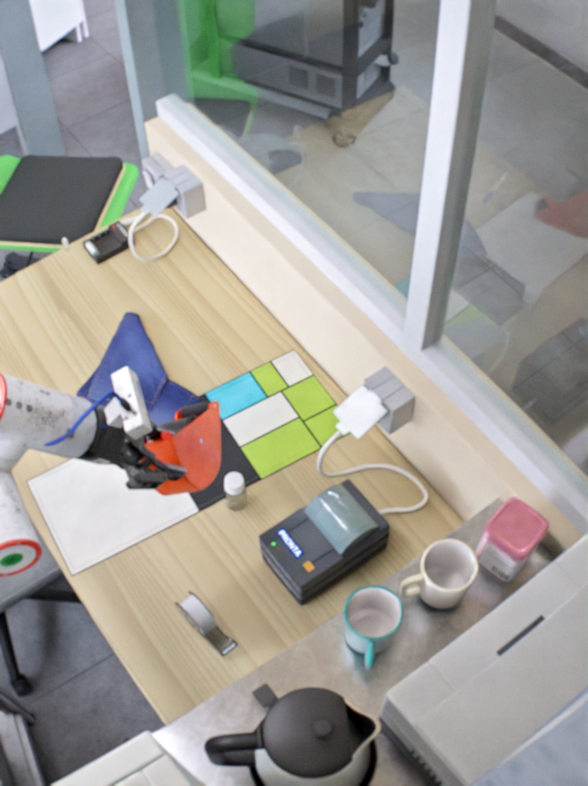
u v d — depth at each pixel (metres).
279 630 1.408
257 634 1.405
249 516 1.531
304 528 1.407
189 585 1.456
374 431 1.626
